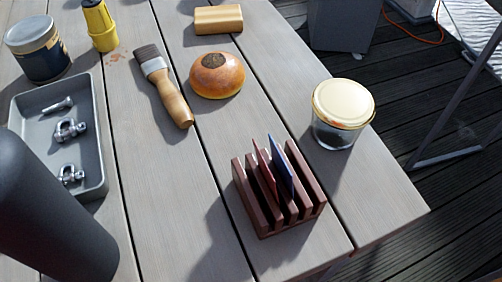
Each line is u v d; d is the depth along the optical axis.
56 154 0.429
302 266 0.344
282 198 0.347
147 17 0.631
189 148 0.438
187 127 0.451
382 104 1.632
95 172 0.412
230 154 0.433
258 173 0.363
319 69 0.532
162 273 0.339
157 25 0.666
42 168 0.214
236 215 0.382
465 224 1.228
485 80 1.762
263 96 0.495
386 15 2.144
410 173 1.384
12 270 0.333
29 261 0.225
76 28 0.620
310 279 0.698
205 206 0.388
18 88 0.517
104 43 0.552
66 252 0.245
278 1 2.221
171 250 0.355
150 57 0.527
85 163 0.420
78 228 0.255
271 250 0.356
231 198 0.395
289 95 0.496
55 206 0.222
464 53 1.865
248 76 0.522
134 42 0.581
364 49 1.827
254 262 0.348
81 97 0.495
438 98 1.663
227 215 0.382
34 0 0.706
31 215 0.198
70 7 0.674
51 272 0.253
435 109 1.614
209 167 0.424
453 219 1.244
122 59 0.553
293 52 0.558
